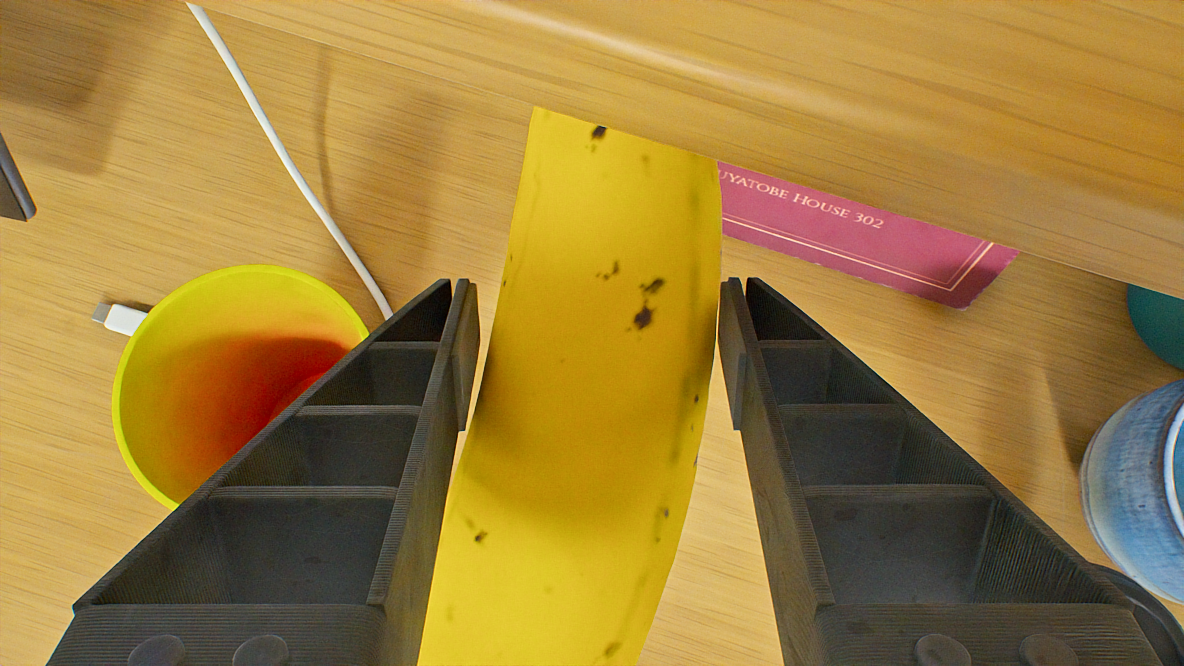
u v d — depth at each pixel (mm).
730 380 133
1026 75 97
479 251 446
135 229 444
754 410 118
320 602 107
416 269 443
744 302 135
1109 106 96
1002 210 104
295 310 344
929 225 400
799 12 98
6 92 459
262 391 400
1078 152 95
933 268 422
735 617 409
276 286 320
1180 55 98
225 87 463
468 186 454
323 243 445
